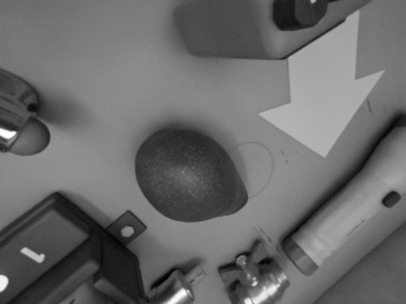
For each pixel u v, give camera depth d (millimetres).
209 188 161
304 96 250
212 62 210
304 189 290
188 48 189
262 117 243
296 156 271
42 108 181
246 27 109
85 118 191
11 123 132
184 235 253
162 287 245
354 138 291
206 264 273
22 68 171
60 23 170
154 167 157
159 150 158
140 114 203
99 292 179
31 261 185
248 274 268
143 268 248
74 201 206
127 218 223
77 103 186
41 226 180
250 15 102
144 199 226
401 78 286
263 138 250
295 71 238
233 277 273
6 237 184
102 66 185
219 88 219
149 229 237
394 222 361
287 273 321
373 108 286
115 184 213
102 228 217
